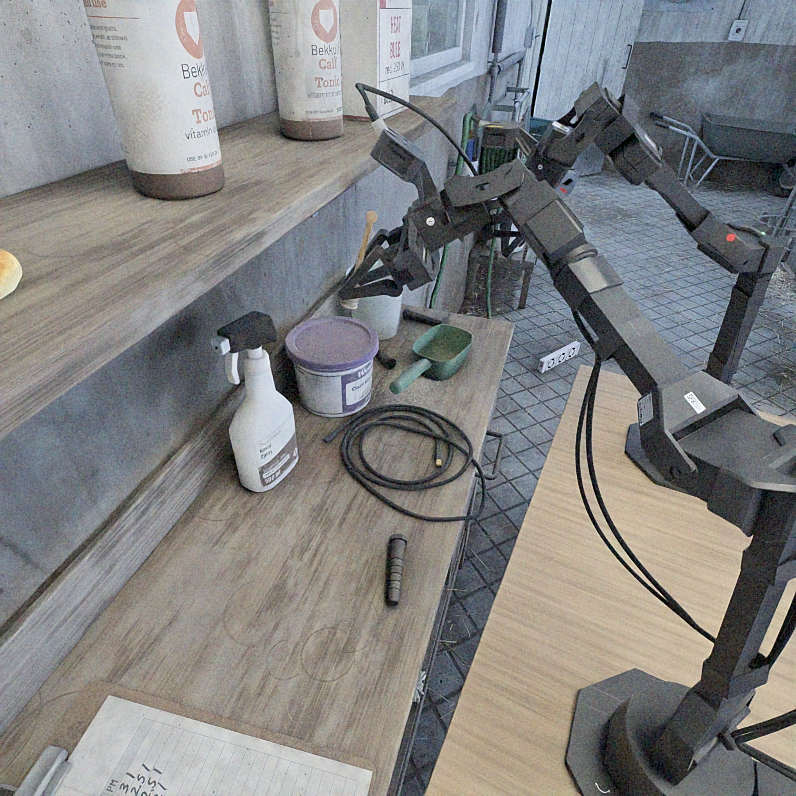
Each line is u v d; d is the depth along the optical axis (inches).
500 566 65.55
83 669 22.13
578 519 34.32
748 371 102.33
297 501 29.78
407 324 46.30
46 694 21.31
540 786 22.57
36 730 20.27
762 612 16.12
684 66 195.83
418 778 47.49
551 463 38.44
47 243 13.82
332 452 33.05
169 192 16.69
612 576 30.96
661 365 16.89
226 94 26.47
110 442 23.59
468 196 19.83
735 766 20.59
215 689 21.63
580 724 24.23
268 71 29.54
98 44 14.59
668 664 26.90
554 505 35.23
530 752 23.58
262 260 32.94
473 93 85.36
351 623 24.06
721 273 139.94
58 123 18.21
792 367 103.88
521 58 118.80
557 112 190.58
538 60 177.52
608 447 39.99
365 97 18.61
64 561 22.44
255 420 27.69
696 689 18.91
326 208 40.43
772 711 25.22
